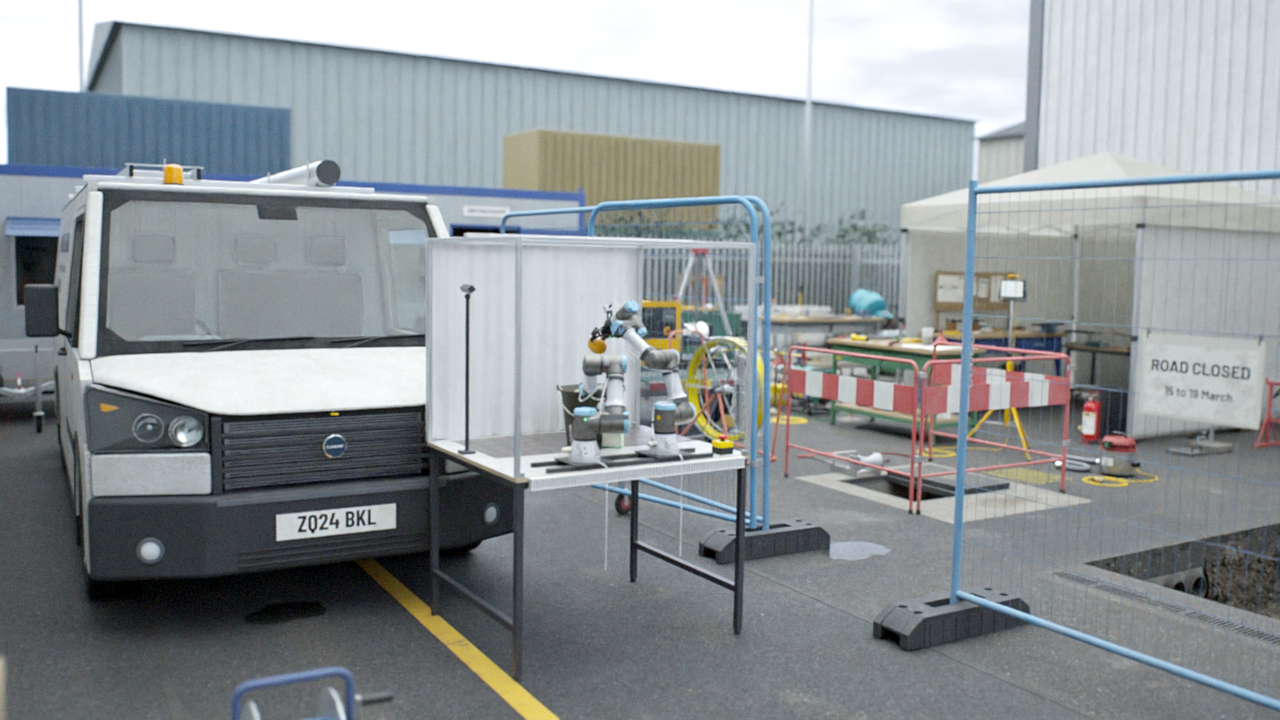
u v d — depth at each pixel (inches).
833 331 590.92
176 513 171.64
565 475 161.34
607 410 167.21
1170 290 390.19
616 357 169.85
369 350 206.40
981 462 350.92
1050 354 308.28
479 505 199.01
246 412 175.84
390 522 188.29
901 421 394.40
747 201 229.52
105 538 170.08
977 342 495.50
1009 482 318.74
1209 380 146.27
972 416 391.53
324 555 182.96
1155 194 380.79
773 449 349.89
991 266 506.01
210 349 193.04
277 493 178.37
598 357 169.58
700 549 232.97
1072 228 537.64
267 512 177.49
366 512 185.93
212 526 173.19
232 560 175.23
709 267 500.75
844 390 297.21
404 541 189.82
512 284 195.96
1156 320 387.38
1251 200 420.39
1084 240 531.15
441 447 182.85
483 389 194.77
